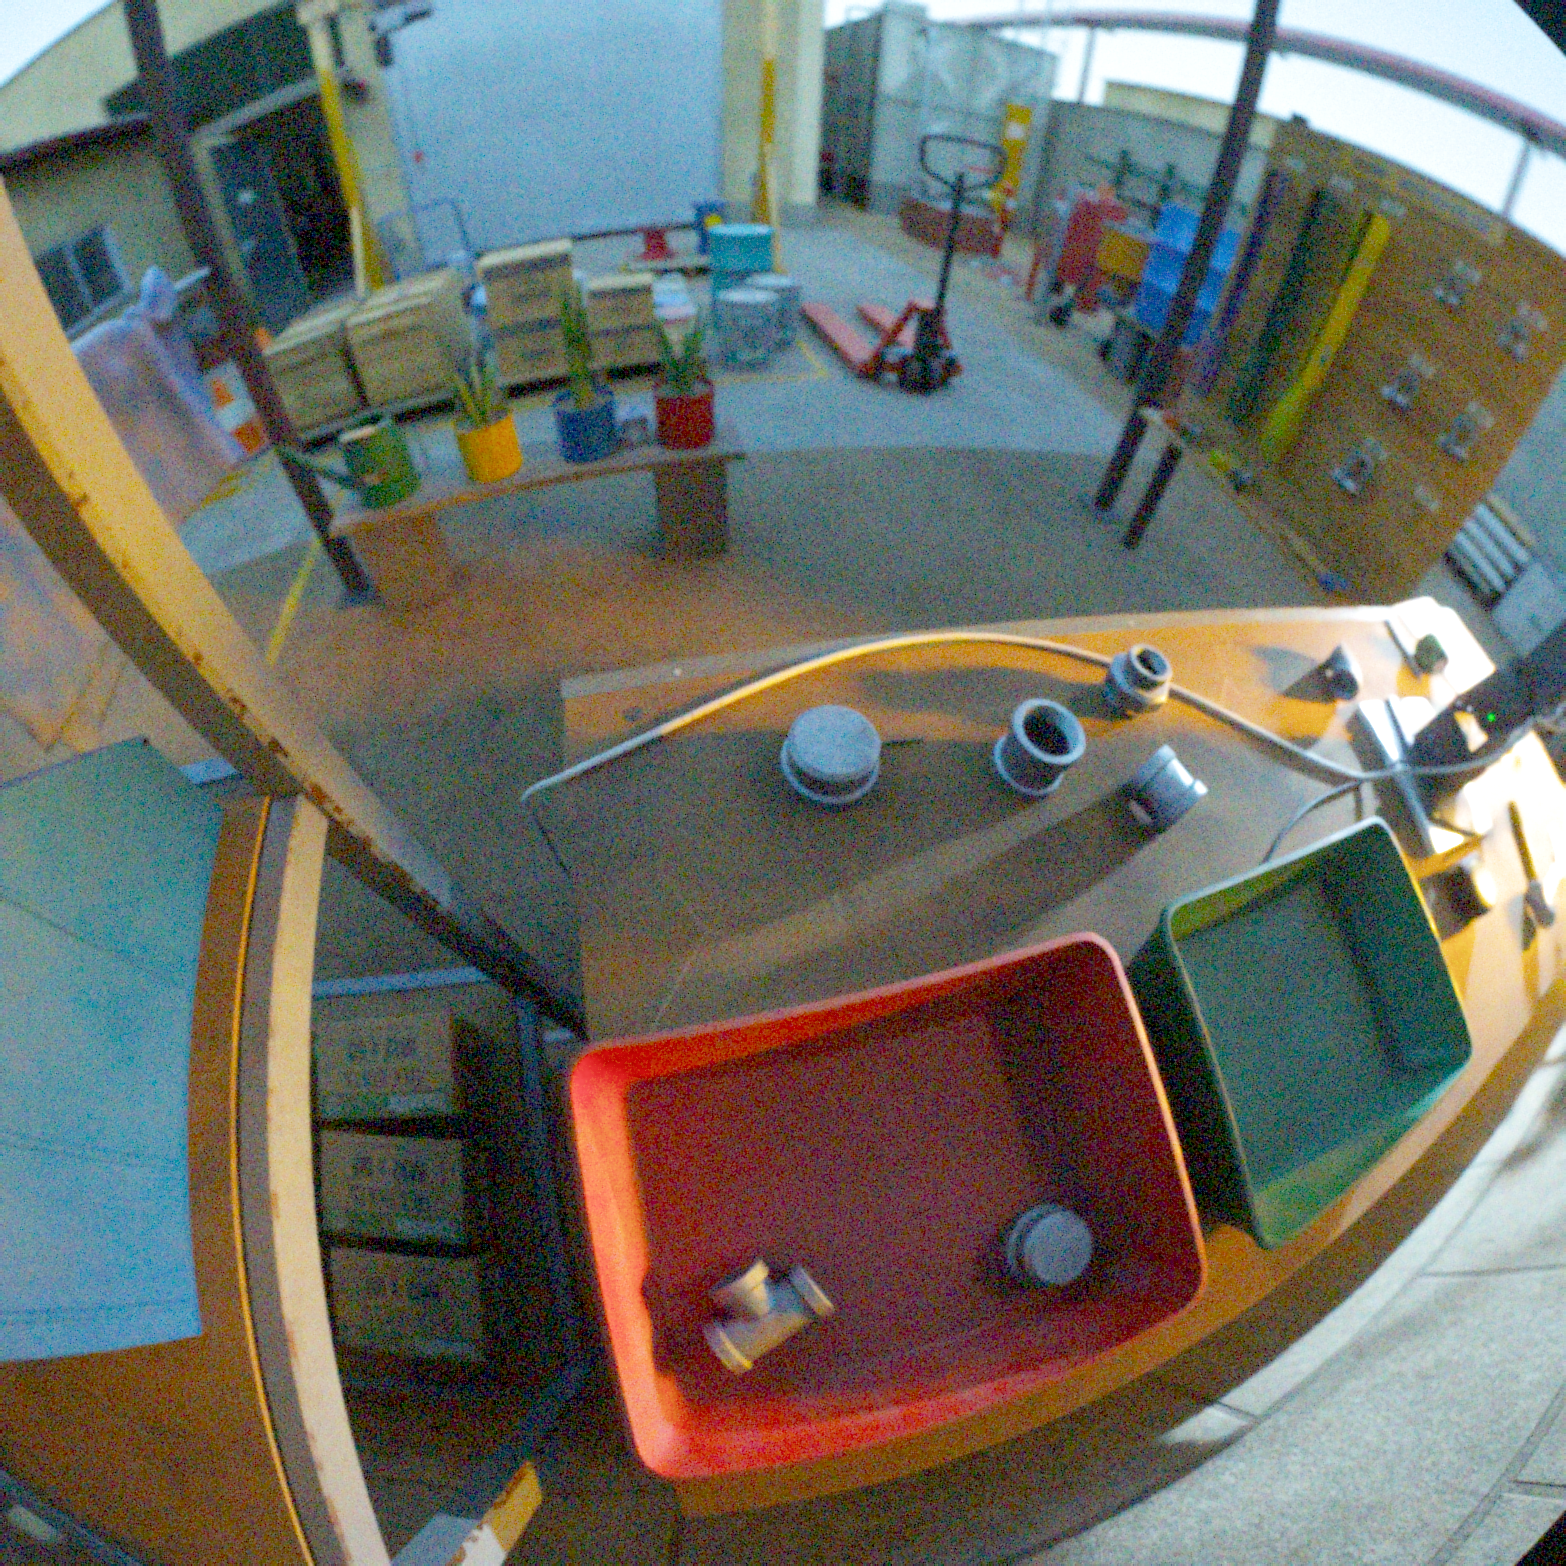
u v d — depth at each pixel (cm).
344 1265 37.9
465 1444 38.5
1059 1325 24.2
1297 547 113.1
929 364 242.1
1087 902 41.4
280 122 261.5
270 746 22.4
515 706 153.9
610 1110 32.0
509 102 333.8
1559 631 27.1
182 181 59.5
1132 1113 29.0
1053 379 283.7
